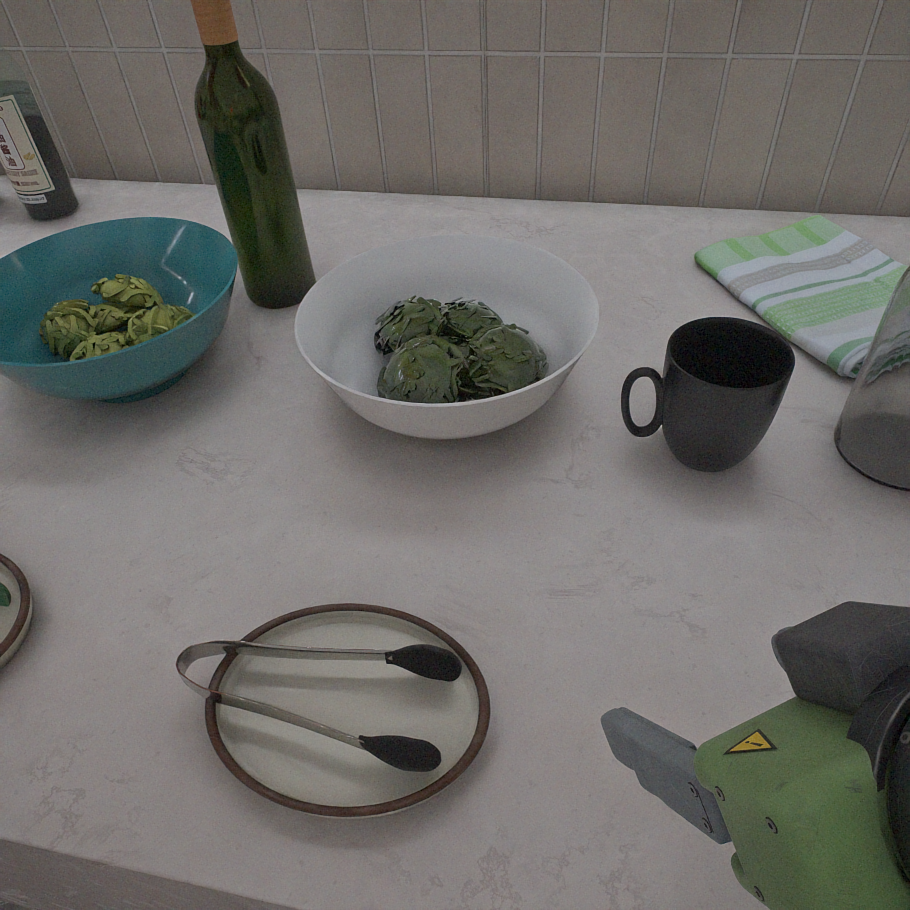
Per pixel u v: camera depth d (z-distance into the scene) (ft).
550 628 1.558
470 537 1.746
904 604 1.558
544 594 1.620
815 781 0.604
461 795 1.320
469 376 1.934
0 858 1.443
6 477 1.973
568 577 1.650
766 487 1.814
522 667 1.496
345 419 2.076
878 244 2.616
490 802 1.309
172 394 2.196
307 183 3.175
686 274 2.536
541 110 2.769
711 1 2.414
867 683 0.651
